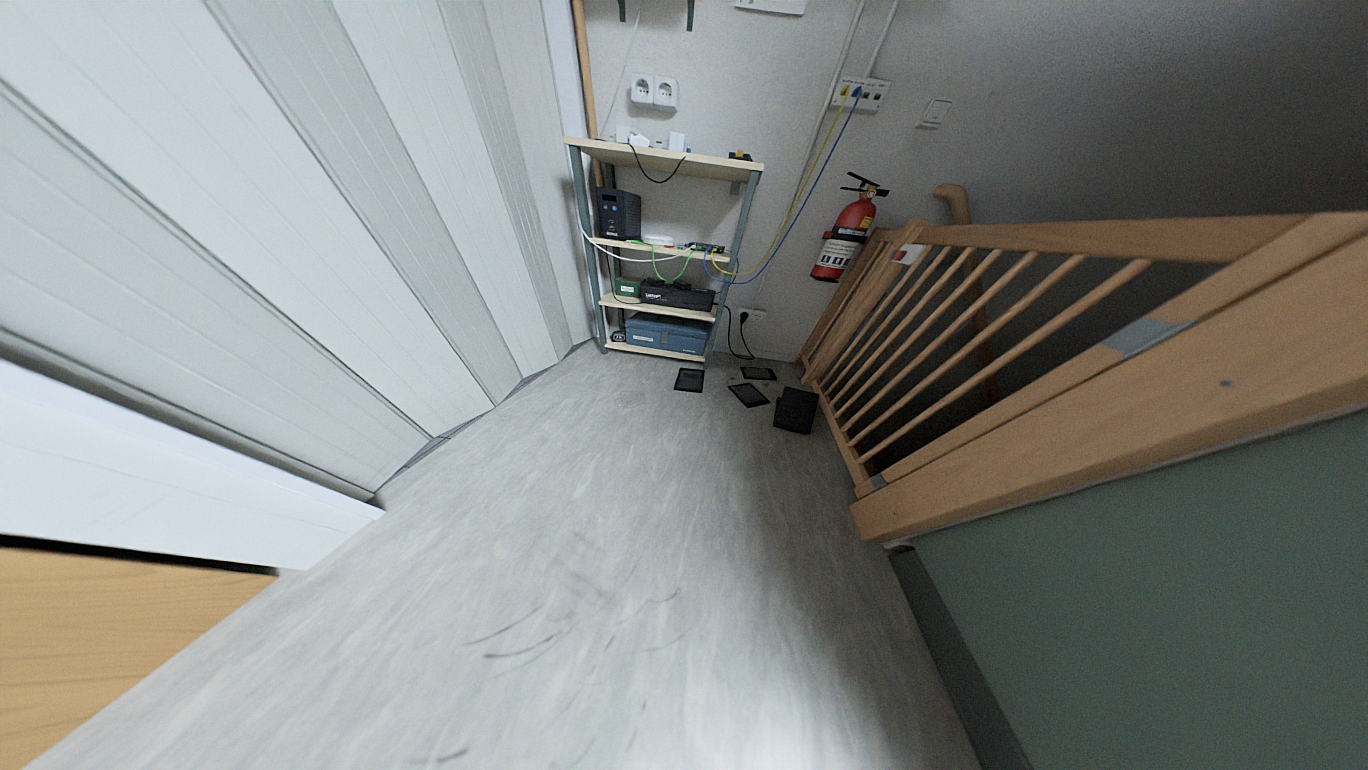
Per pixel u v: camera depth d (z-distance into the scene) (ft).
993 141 2.270
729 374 3.712
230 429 1.096
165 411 0.936
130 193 0.860
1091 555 0.923
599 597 1.390
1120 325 3.292
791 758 1.033
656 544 1.651
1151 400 0.807
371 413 1.632
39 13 0.690
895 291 2.274
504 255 2.209
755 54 2.077
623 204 2.459
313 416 1.357
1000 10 1.815
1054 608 0.975
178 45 0.835
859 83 2.055
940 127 2.246
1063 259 2.847
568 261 3.103
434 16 1.386
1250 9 1.709
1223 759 0.646
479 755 0.956
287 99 1.028
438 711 1.026
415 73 1.409
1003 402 1.220
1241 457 0.718
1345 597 0.573
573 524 1.694
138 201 0.874
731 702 1.136
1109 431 0.873
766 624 1.379
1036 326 3.428
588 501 1.840
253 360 1.144
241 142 0.981
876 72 2.072
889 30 1.925
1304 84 1.888
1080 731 0.854
